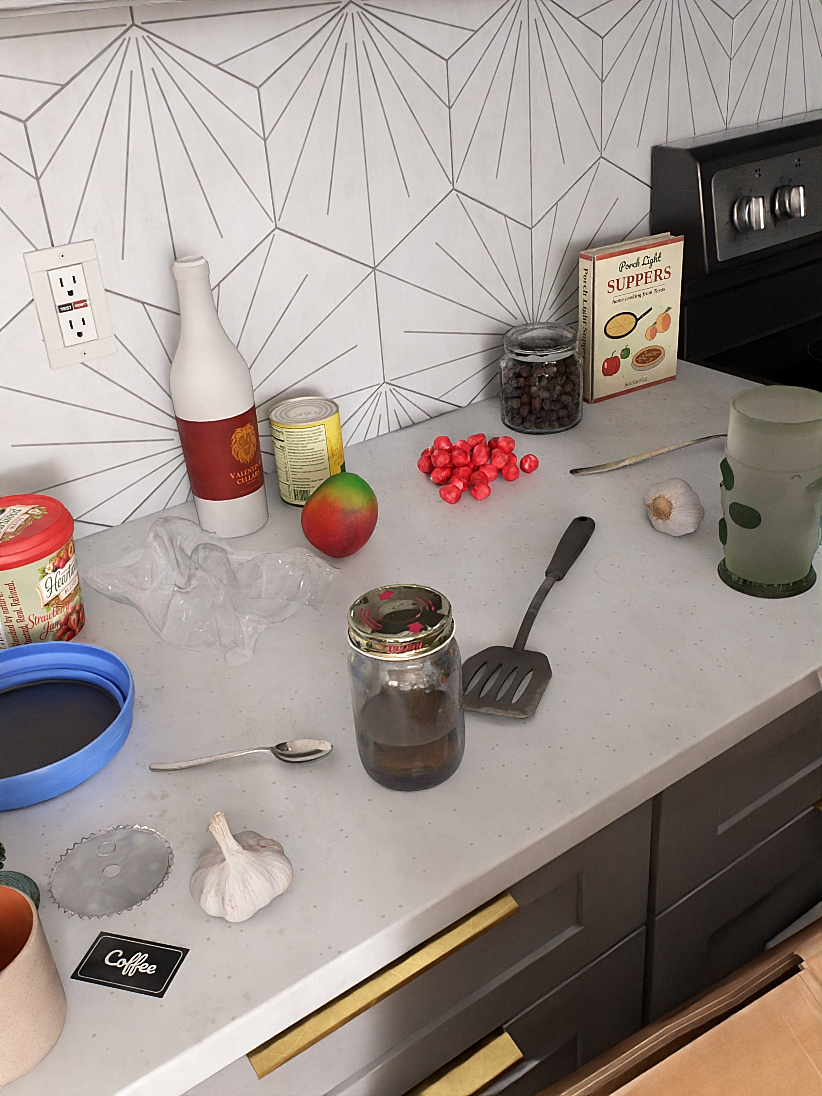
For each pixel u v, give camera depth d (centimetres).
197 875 66.6
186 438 107.8
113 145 102.6
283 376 122.7
